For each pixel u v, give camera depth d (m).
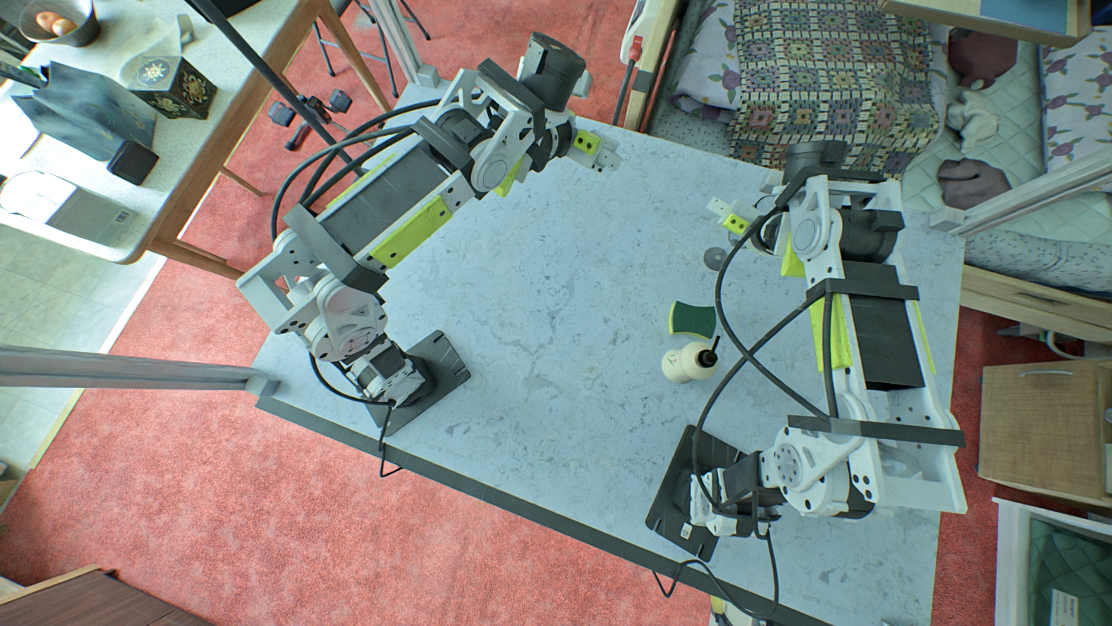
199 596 1.387
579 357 0.737
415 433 0.709
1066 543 1.252
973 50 1.121
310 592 1.380
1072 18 0.785
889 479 0.266
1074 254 0.996
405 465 0.698
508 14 2.078
